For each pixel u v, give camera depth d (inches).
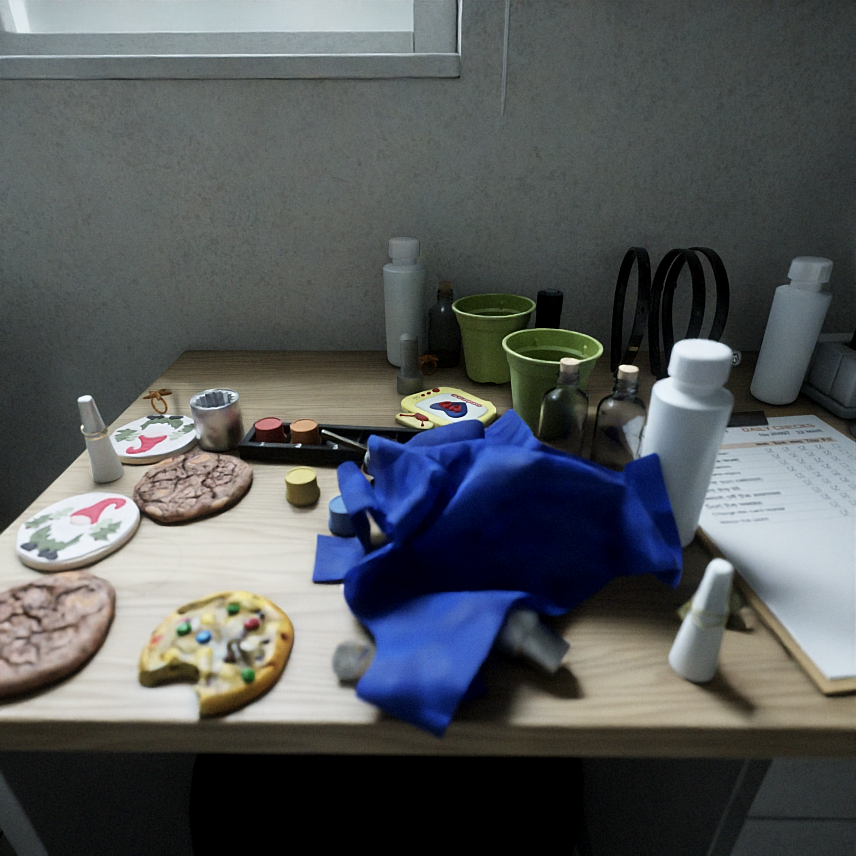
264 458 21.69
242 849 16.99
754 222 28.55
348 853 16.89
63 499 19.70
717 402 15.01
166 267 29.97
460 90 26.06
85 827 20.30
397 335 28.14
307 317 31.14
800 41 25.03
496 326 25.44
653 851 24.33
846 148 26.96
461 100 26.25
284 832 17.38
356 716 12.74
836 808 16.97
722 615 12.69
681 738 12.67
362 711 12.84
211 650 13.75
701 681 13.40
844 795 16.66
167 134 27.06
